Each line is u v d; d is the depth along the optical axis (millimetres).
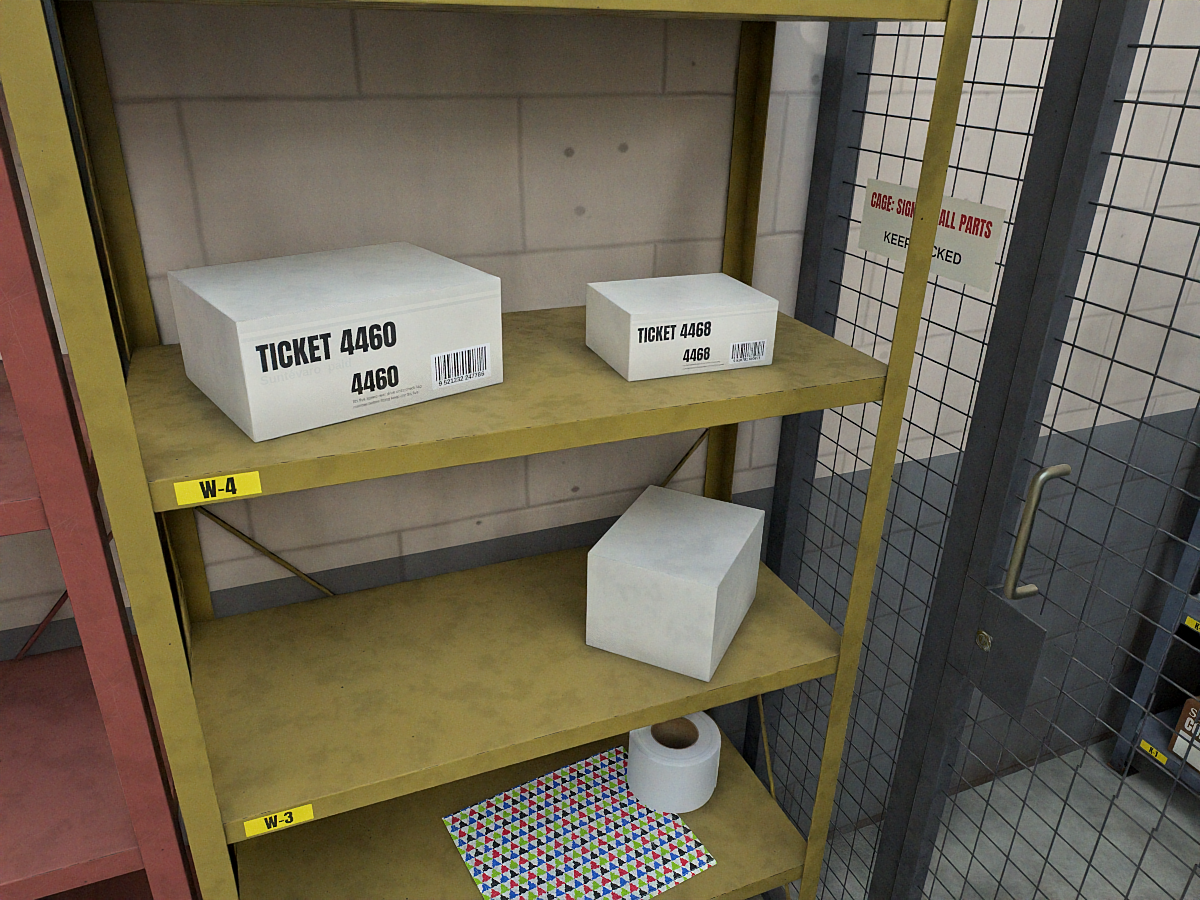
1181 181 1682
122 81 982
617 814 1483
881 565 1796
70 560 770
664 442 1464
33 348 694
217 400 916
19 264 667
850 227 1434
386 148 1116
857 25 1238
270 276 938
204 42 997
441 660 1200
